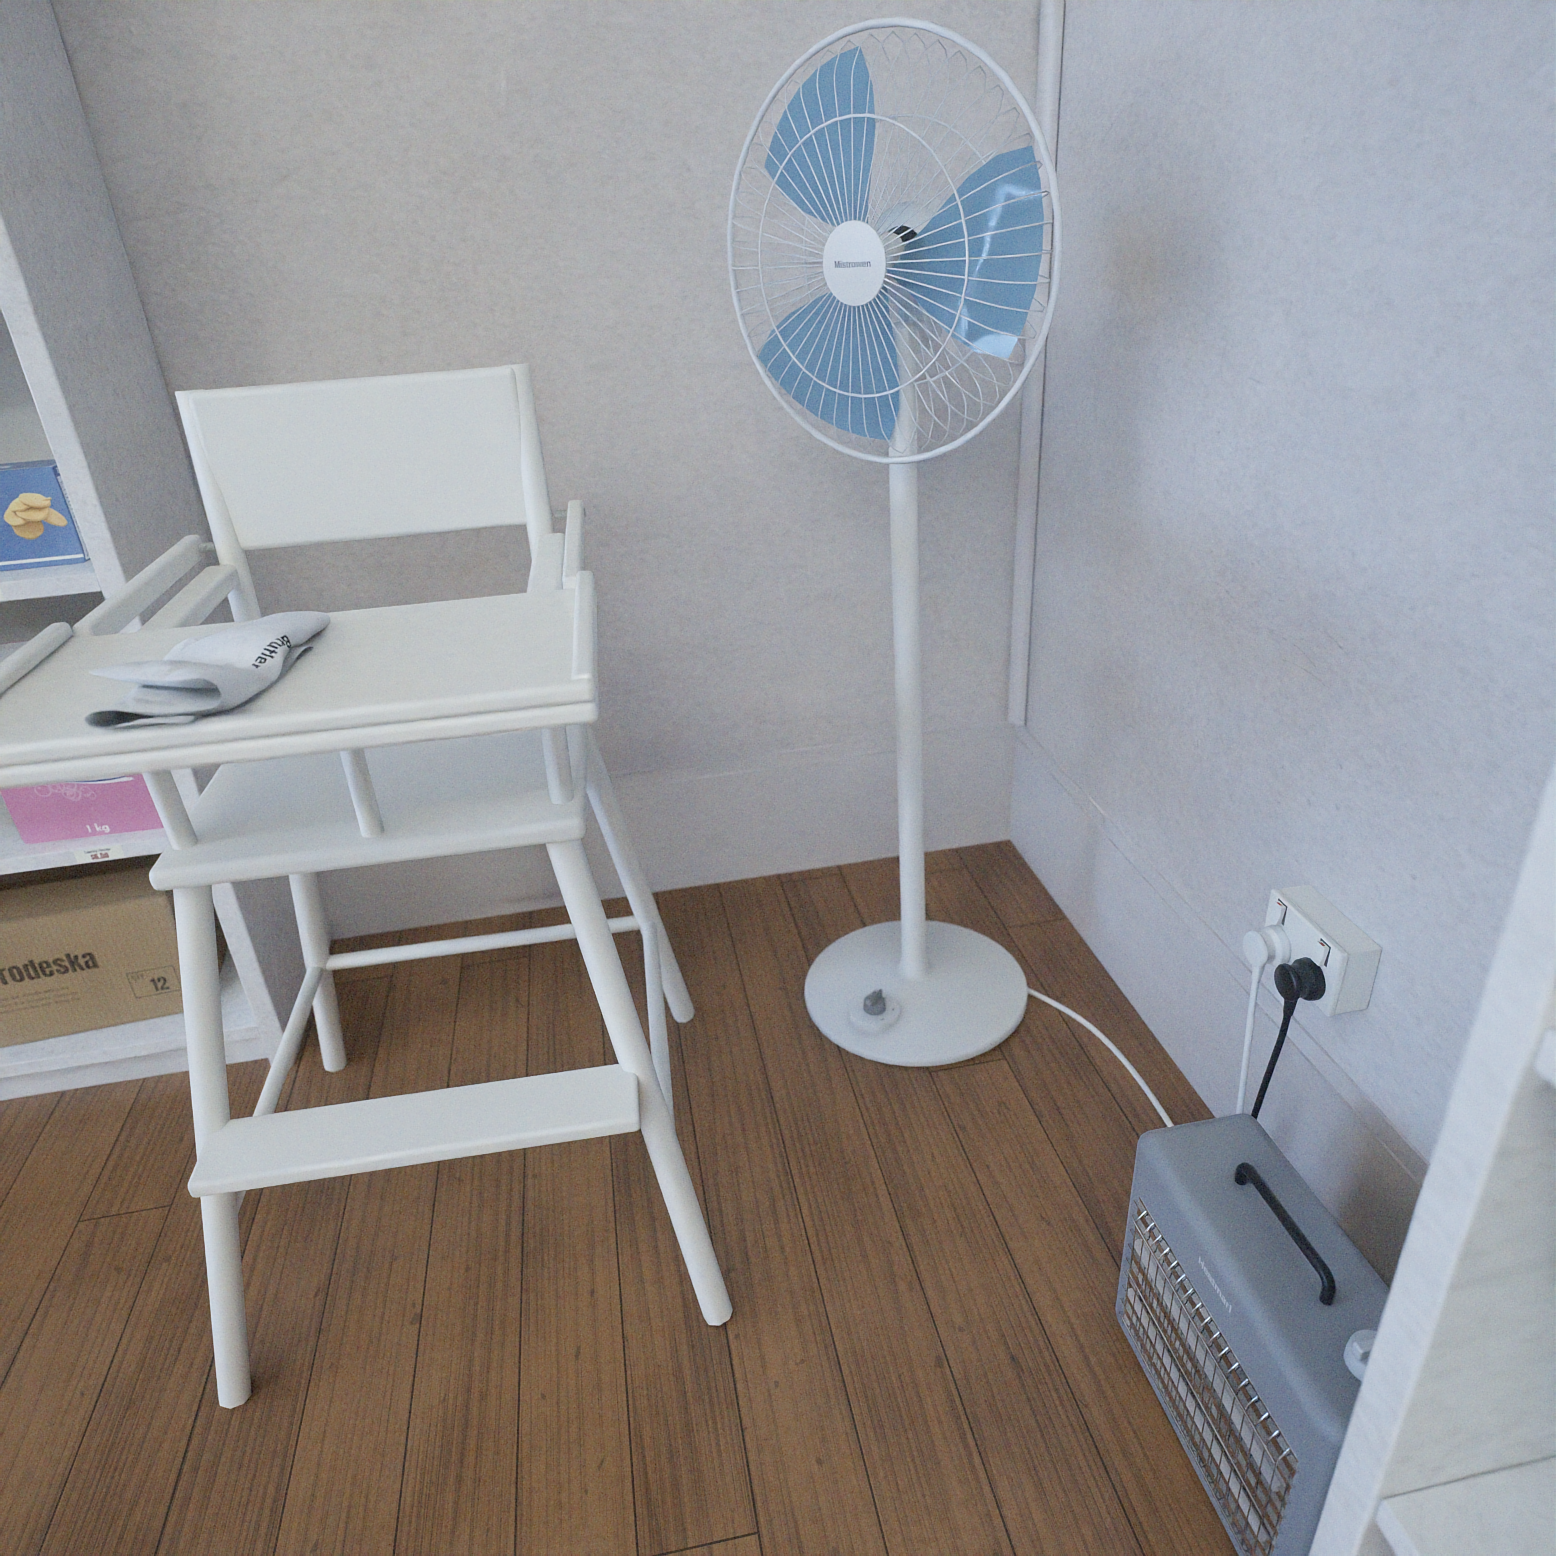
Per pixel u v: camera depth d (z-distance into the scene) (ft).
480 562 5.276
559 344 4.904
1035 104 4.811
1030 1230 4.095
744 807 6.122
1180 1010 4.707
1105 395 4.679
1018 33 4.676
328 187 4.483
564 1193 4.377
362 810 3.098
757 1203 4.278
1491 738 2.858
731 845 6.219
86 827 4.530
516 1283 4.021
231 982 5.305
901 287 3.603
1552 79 2.436
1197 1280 3.057
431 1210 4.341
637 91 4.525
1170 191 3.985
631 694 5.723
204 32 4.188
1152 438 4.344
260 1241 4.256
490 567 5.296
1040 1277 3.917
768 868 6.334
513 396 3.654
